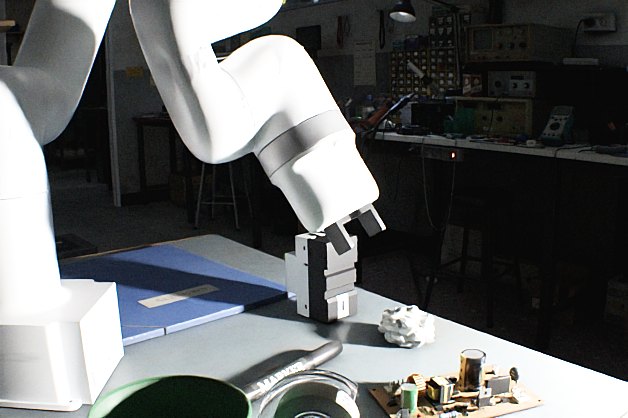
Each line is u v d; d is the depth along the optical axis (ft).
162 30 1.452
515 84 8.403
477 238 10.506
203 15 1.477
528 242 10.157
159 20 1.448
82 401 1.615
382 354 1.947
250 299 2.407
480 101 8.894
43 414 1.554
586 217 9.187
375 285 10.413
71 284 1.881
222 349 2.009
